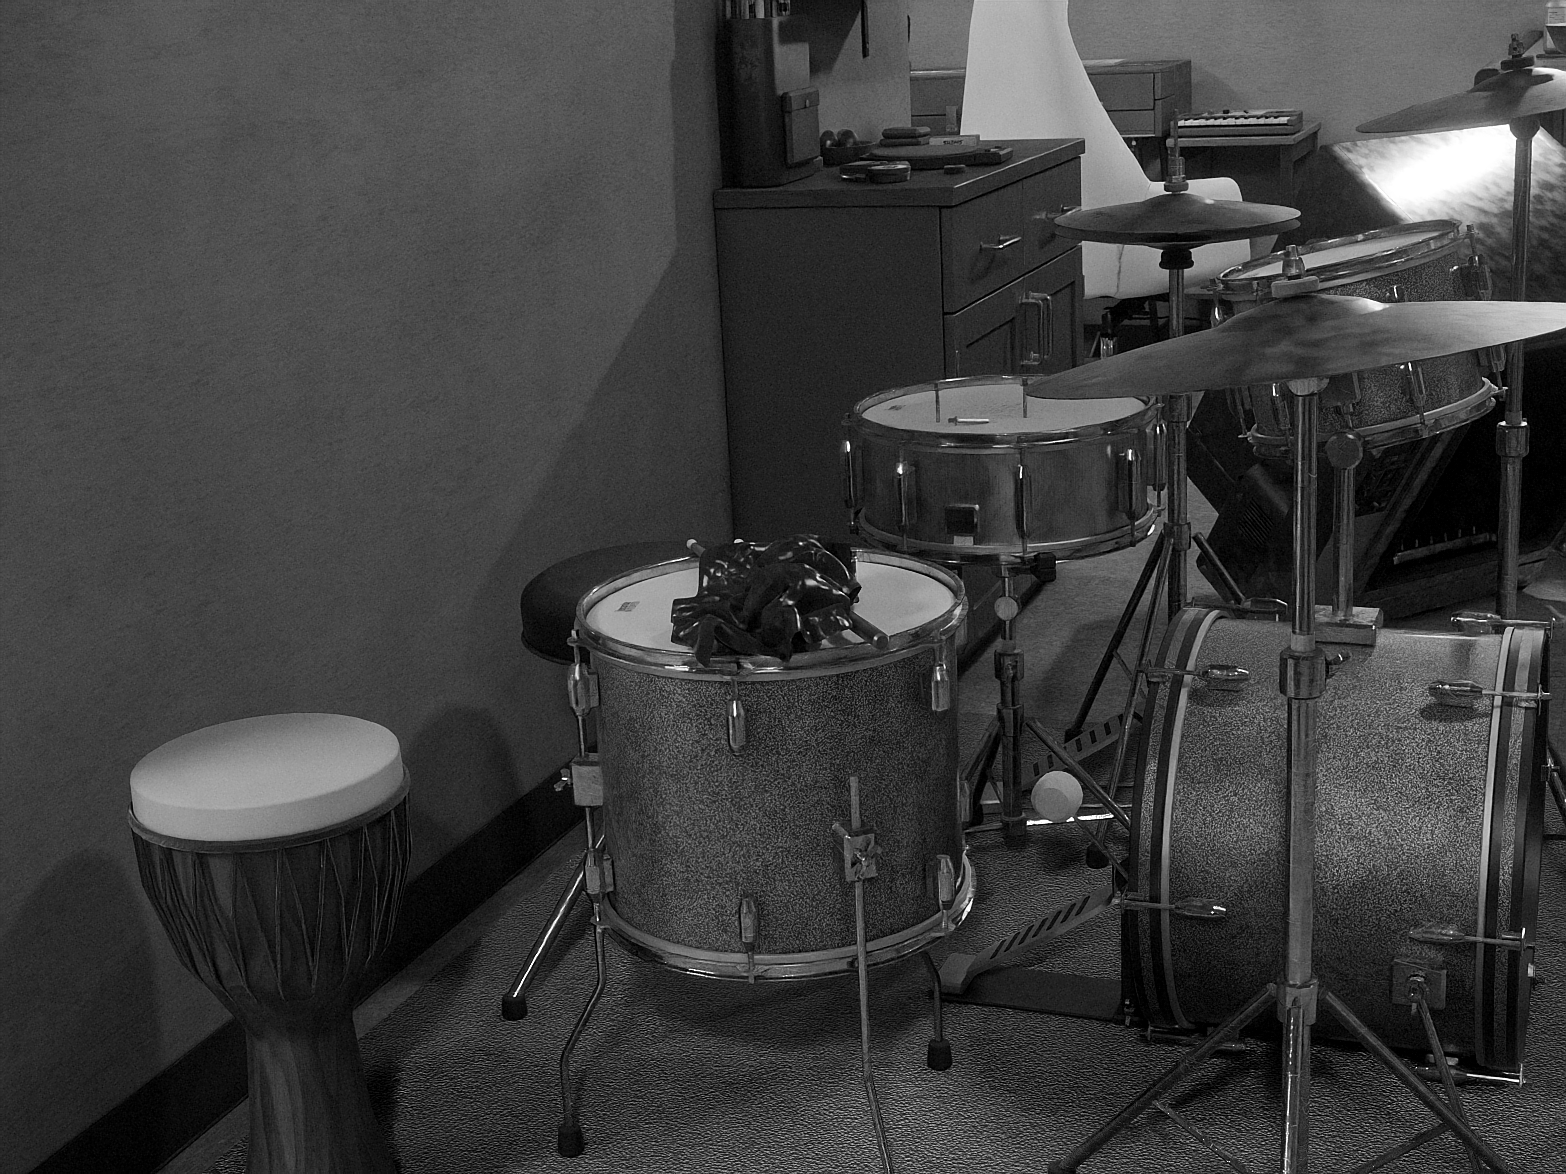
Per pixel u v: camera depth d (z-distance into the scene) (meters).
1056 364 4.151
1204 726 2.292
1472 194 3.668
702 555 2.135
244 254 2.416
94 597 2.212
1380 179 3.633
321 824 2.014
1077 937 2.773
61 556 2.162
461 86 2.830
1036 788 2.506
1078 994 2.608
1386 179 3.638
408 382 2.750
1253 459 3.960
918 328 3.531
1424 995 2.176
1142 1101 2.092
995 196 3.683
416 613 2.799
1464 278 2.411
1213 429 4.041
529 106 3.003
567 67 3.100
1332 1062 2.429
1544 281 3.522
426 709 2.835
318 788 2.013
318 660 2.596
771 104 3.545
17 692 2.114
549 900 2.971
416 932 2.834
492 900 2.996
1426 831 2.180
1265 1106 2.345
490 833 3.005
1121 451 2.644
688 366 3.546
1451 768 2.189
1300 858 1.889
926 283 3.505
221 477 2.399
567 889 2.670
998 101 5.403
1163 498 4.965
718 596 2.045
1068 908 2.607
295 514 2.535
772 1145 2.323
